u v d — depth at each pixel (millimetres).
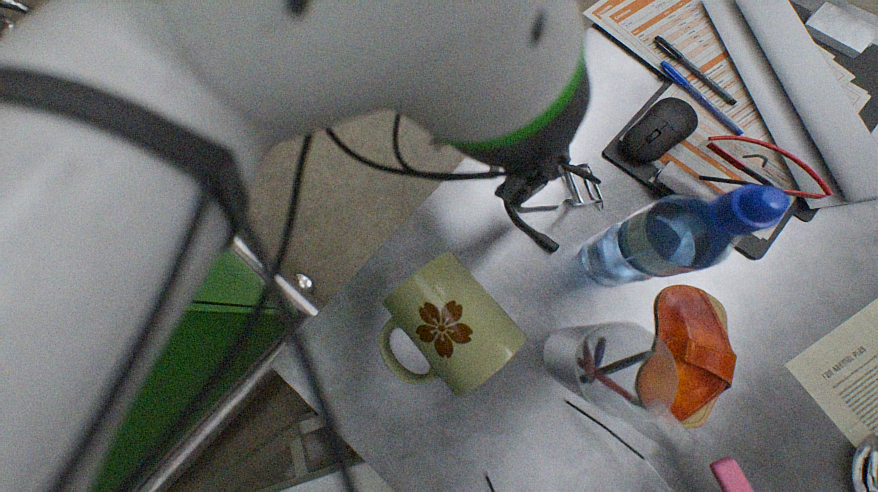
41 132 115
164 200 131
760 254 499
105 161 120
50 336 103
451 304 398
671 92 578
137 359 105
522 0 129
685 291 485
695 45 604
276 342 1092
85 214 114
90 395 110
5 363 95
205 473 1226
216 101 152
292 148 1593
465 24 124
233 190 142
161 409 747
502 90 162
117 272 117
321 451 1241
